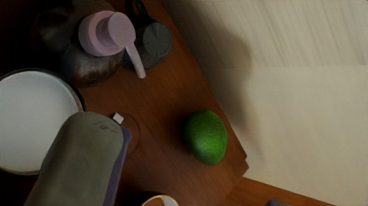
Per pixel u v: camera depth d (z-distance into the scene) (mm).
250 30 462
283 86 488
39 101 253
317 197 613
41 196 52
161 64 448
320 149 521
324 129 487
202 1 490
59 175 56
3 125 240
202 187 501
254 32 459
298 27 405
